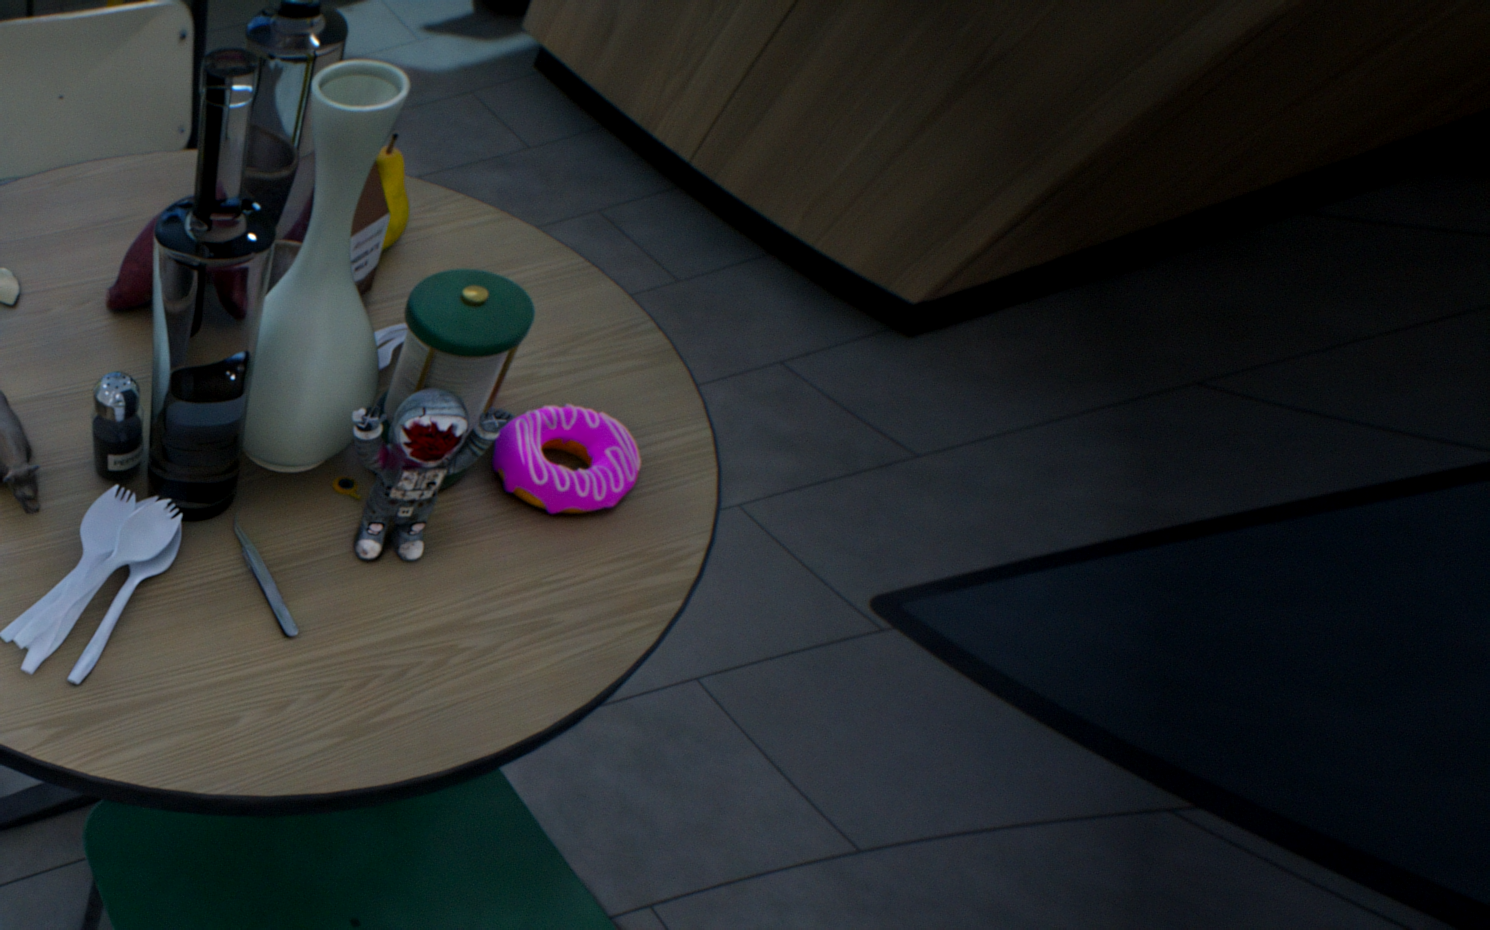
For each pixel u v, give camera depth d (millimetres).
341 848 875
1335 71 1724
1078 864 1349
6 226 950
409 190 970
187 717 619
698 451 749
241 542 705
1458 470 1674
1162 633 1533
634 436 761
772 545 1658
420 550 685
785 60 1967
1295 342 1834
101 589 683
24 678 640
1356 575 1578
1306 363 1808
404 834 881
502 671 636
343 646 650
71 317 866
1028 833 1370
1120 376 1828
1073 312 1924
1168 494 1682
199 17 1161
